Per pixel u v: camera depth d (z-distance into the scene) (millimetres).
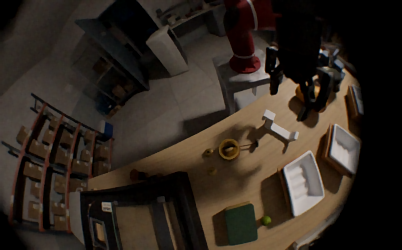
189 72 1888
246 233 109
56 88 1579
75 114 1940
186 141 325
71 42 1541
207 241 154
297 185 97
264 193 151
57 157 994
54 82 1541
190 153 301
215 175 237
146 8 1569
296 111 167
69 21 1120
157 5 1565
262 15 172
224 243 132
